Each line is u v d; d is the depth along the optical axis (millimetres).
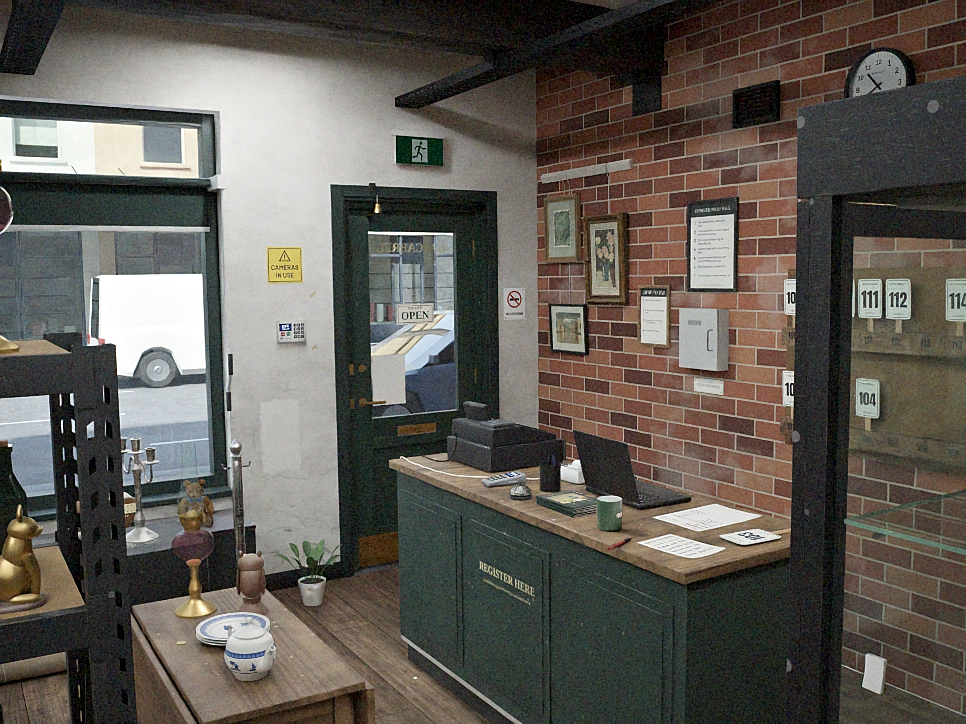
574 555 2890
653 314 4839
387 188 5164
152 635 2508
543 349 5747
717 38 4338
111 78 4373
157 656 2625
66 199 4368
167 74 4508
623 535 2776
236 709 2068
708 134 4429
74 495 1630
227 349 4767
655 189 4778
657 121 4733
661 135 4713
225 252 4726
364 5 3798
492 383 5624
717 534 2769
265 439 4909
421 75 5239
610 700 2754
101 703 1297
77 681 1617
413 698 3684
